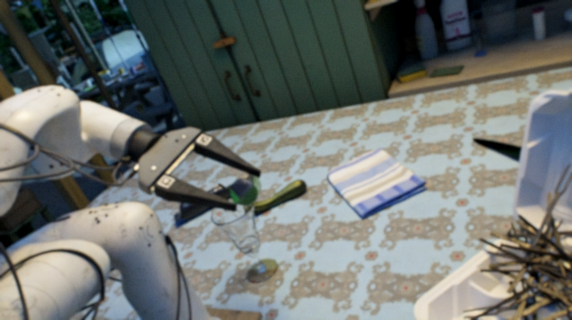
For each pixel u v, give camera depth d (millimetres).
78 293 517
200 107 1931
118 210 620
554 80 1174
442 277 732
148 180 644
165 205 1363
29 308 460
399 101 1416
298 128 1522
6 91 1965
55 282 496
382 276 782
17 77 13014
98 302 549
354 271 818
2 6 1985
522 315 575
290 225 1024
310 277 846
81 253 535
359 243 882
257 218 1103
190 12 1683
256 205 1097
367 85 1578
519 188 683
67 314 505
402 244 835
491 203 846
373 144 1225
